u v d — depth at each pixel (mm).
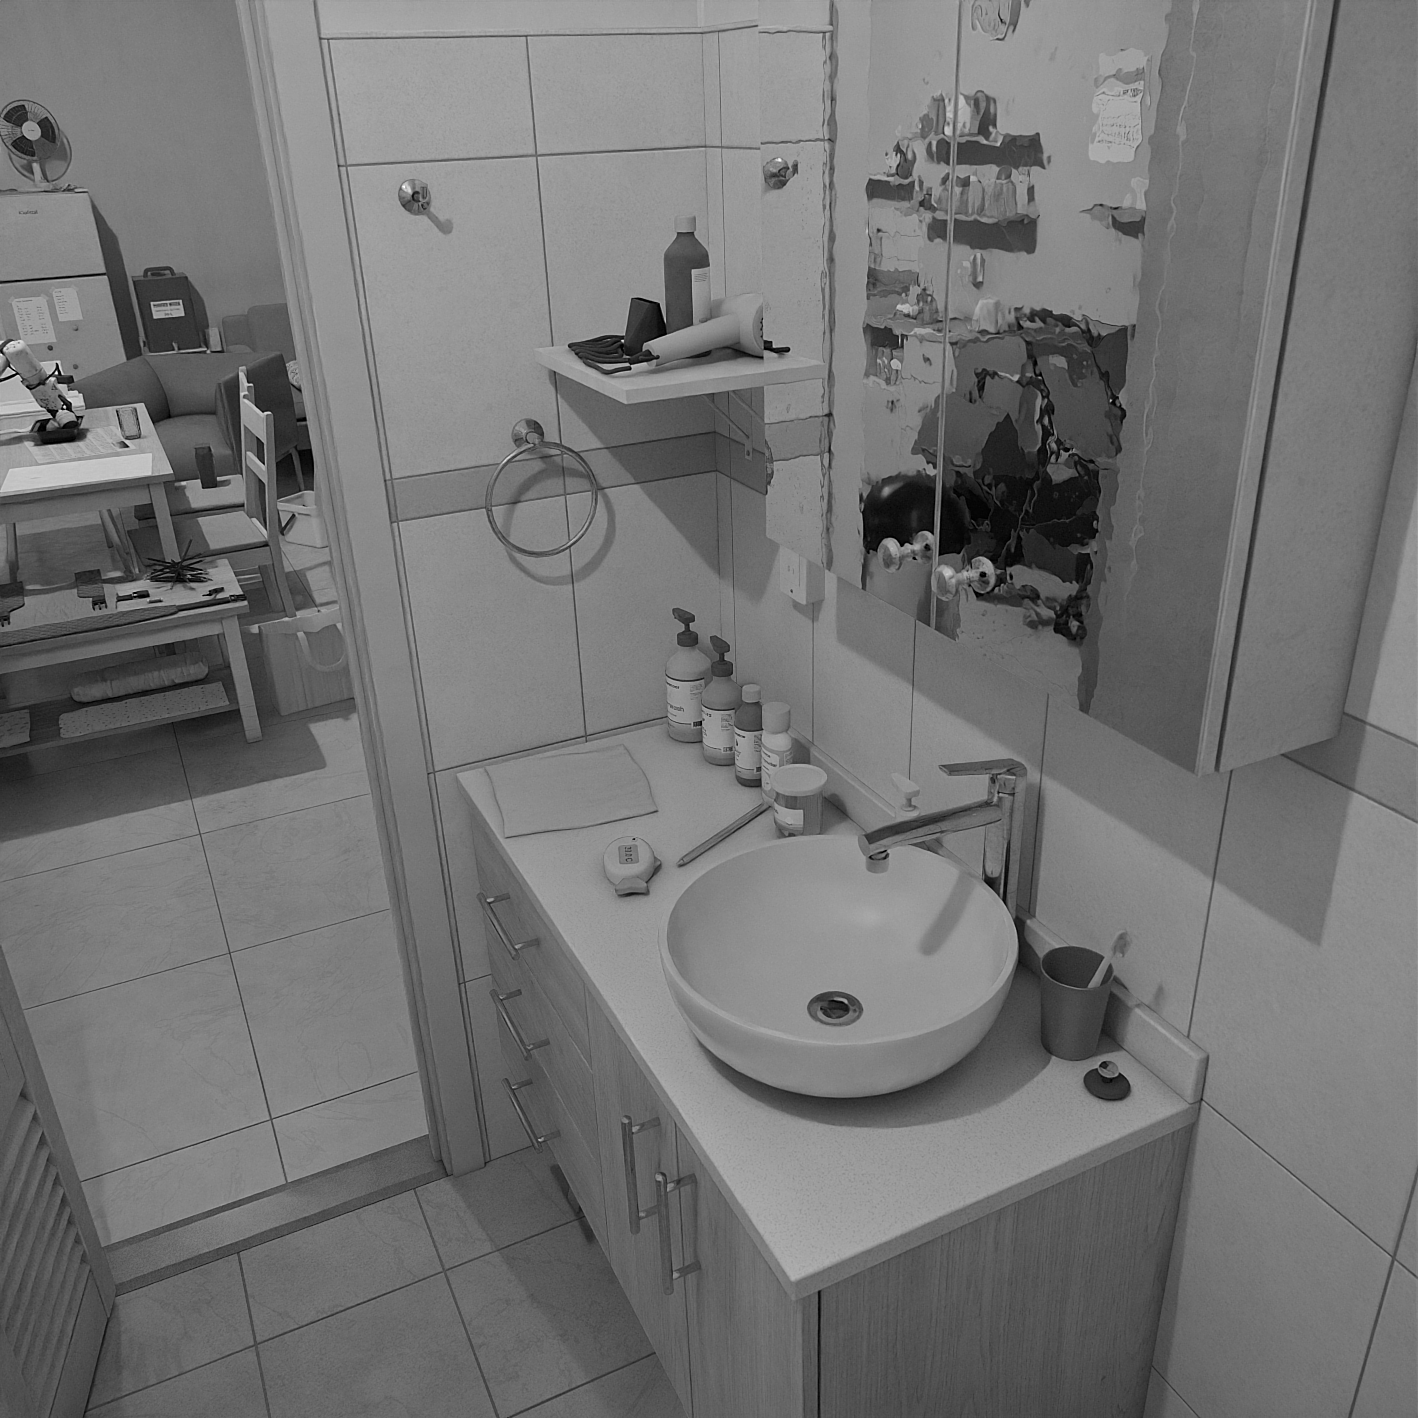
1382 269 860
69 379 4380
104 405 5538
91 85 6354
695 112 1766
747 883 1509
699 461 1972
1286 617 953
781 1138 1259
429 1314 2033
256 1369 1954
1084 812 1356
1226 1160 1274
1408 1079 1051
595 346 1692
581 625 1990
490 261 1721
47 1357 1781
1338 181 814
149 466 4011
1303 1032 1144
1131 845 1299
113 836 3420
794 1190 1199
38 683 4368
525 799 1878
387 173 1624
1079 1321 1355
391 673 1871
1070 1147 1236
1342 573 962
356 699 1925
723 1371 1404
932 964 1447
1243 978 1196
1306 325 849
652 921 1598
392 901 2078
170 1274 2118
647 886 1642
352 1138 2387
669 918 1387
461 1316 2030
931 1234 1171
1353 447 915
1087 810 1350
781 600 1886
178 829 3443
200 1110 2467
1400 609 962
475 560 1873
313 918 3042
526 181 1702
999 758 1474
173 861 3295
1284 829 1112
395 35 1567
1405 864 1008
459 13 1593
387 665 1864
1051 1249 1278
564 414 1848
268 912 3071
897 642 1620
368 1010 2724
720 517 2014
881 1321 1197
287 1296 2073
